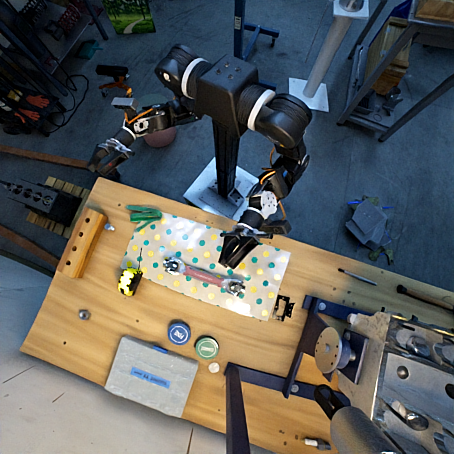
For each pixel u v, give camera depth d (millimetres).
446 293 639
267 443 535
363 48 1892
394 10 1802
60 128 1802
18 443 389
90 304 619
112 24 2011
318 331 511
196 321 617
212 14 2195
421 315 622
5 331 659
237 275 649
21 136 1780
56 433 418
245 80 414
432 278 1526
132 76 1951
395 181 1720
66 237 1468
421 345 371
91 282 635
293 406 559
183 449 469
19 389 484
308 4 2263
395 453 166
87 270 644
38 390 495
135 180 1679
